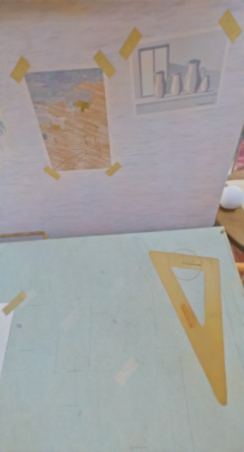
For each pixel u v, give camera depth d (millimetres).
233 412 342
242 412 341
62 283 475
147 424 344
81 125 446
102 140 469
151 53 362
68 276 482
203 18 334
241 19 335
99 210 616
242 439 326
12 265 508
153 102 416
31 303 459
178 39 349
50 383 383
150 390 365
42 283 479
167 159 505
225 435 329
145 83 393
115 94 407
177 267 470
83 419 354
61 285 473
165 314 424
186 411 347
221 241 491
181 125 449
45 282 480
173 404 353
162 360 385
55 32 343
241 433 329
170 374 374
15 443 347
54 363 398
